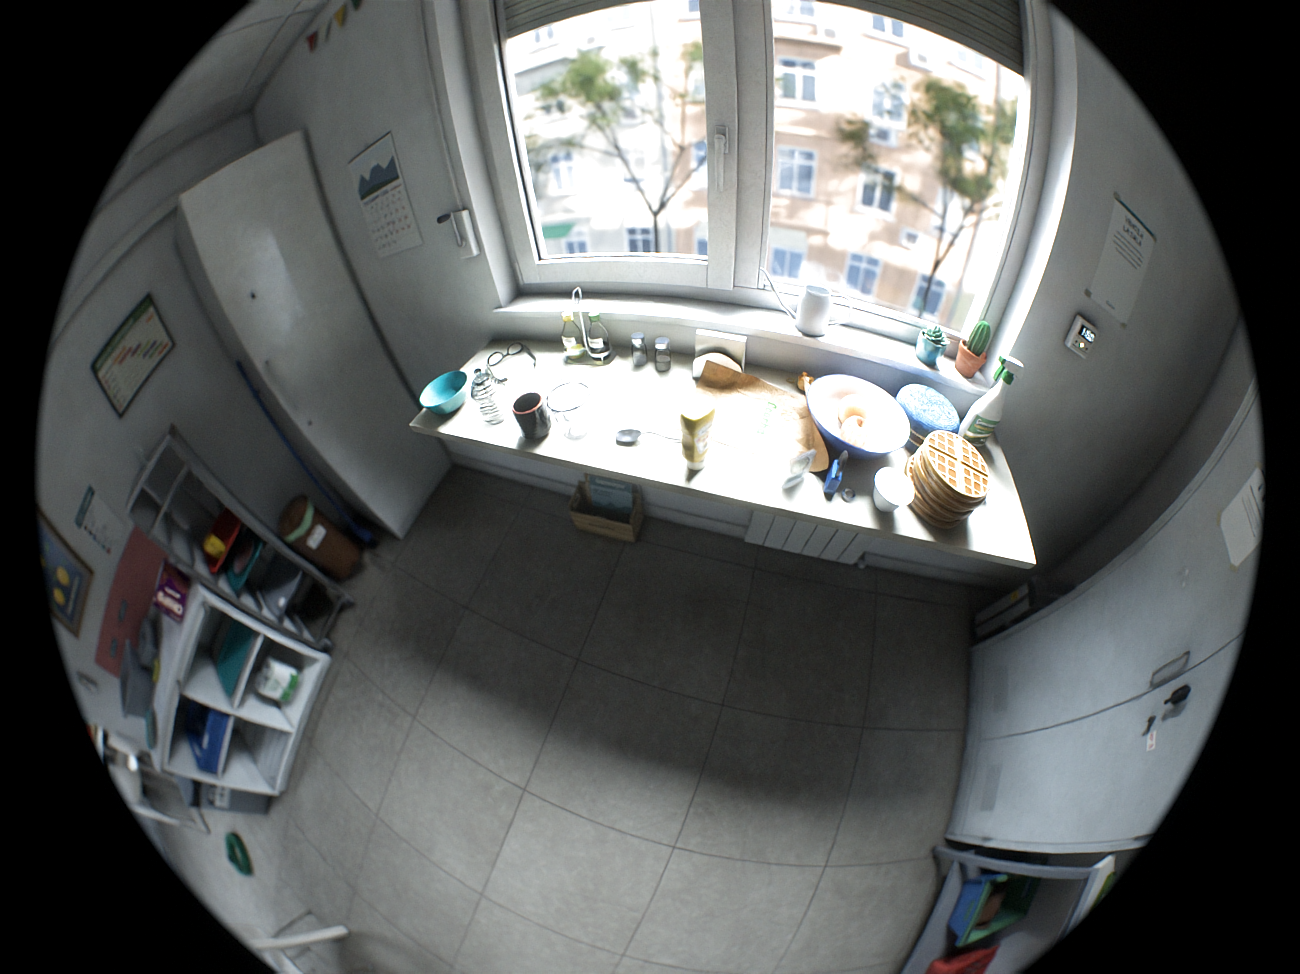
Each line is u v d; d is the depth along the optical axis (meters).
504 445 0.789
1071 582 0.788
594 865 0.758
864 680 1.121
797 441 0.732
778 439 0.739
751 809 0.875
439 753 1.015
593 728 1.121
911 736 0.922
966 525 0.558
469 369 1.026
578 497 1.794
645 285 0.937
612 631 1.367
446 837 0.769
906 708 1.003
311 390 1.003
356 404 1.253
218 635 0.746
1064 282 0.336
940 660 1.089
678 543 1.602
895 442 0.654
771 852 0.745
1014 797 0.386
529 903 0.615
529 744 1.075
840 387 0.759
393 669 1.236
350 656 1.250
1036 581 0.801
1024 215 0.345
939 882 0.410
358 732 1.009
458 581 1.531
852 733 0.996
